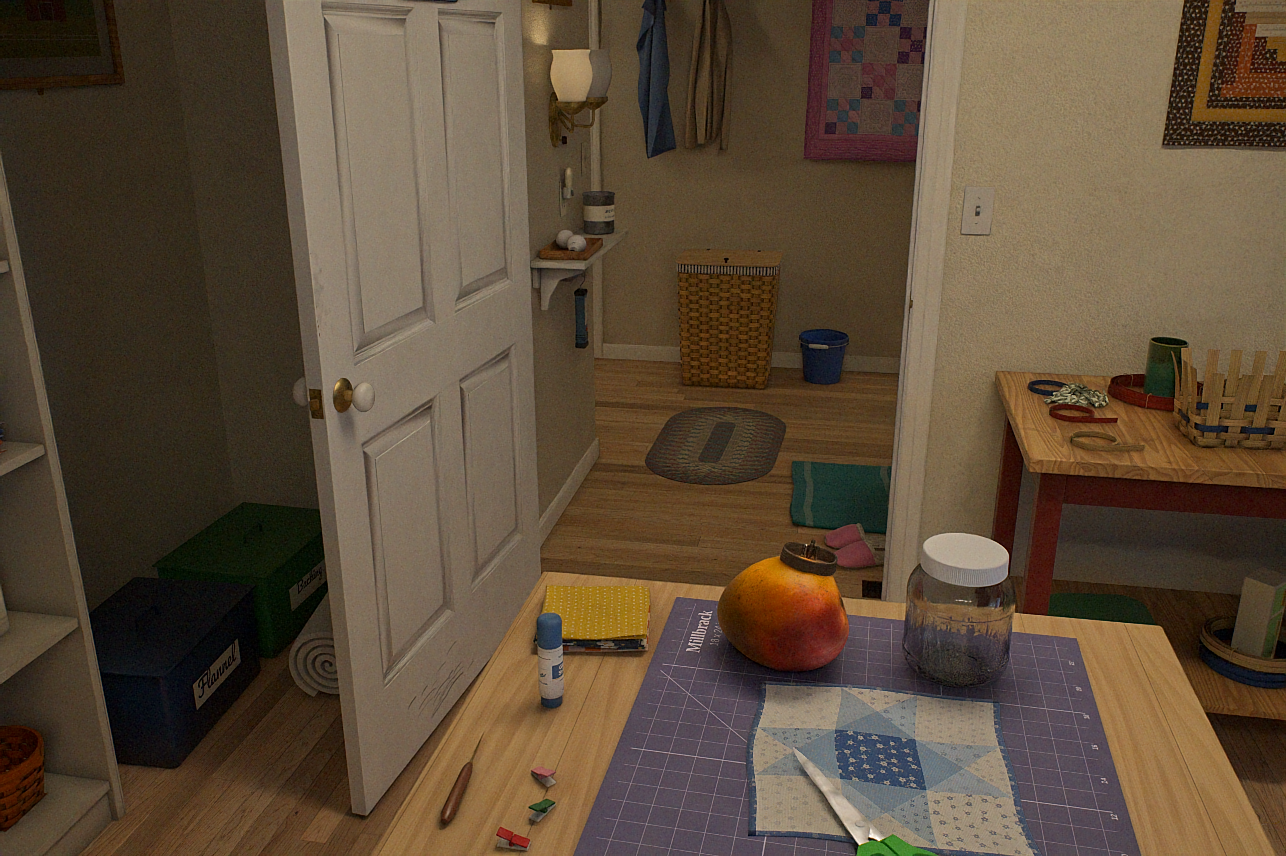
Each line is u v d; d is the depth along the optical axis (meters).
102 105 2.637
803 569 1.139
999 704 1.108
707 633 1.243
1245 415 2.328
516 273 2.806
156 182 2.858
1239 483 2.105
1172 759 1.029
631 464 4.222
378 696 2.291
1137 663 1.188
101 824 2.262
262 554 2.926
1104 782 0.993
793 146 5.128
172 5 2.858
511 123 2.689
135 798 2.363
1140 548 2.839
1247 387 2.149
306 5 1.824
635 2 5.053
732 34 5.018
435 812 0.960
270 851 2.207
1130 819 0.945
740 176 5.220
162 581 2.781
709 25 4.888
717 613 1.197
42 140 2.450
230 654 2.662
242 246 3.045
